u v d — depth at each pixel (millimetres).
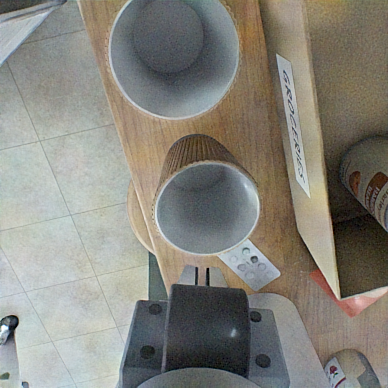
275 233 523
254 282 557
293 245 535
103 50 396
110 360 1906
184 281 237
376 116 454
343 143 466
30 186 1440
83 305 1728
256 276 552
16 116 1317
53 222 1519
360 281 422
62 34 1214
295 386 438
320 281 561
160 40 393
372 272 428
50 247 1571
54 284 1659
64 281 1657
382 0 396
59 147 1382
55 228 1533
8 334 1670
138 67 374
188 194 468
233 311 157
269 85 429
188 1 359
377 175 410
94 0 374
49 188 1451
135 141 444
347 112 448
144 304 186
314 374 461
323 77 427
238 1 387
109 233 1568
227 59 325
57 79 1274
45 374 1907
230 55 317
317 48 411
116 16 282
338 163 478
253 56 413
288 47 331
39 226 1522
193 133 446
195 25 390
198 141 410
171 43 396
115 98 419
